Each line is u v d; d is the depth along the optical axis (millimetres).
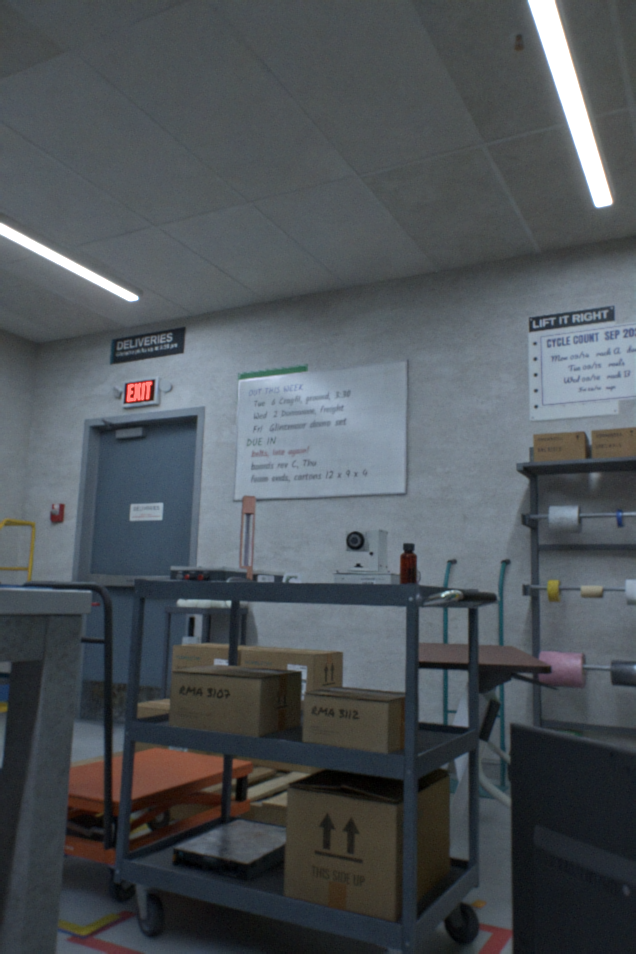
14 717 813
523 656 2800
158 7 2649
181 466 5508
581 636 3969
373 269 4679
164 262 4669
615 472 4018
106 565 5690
